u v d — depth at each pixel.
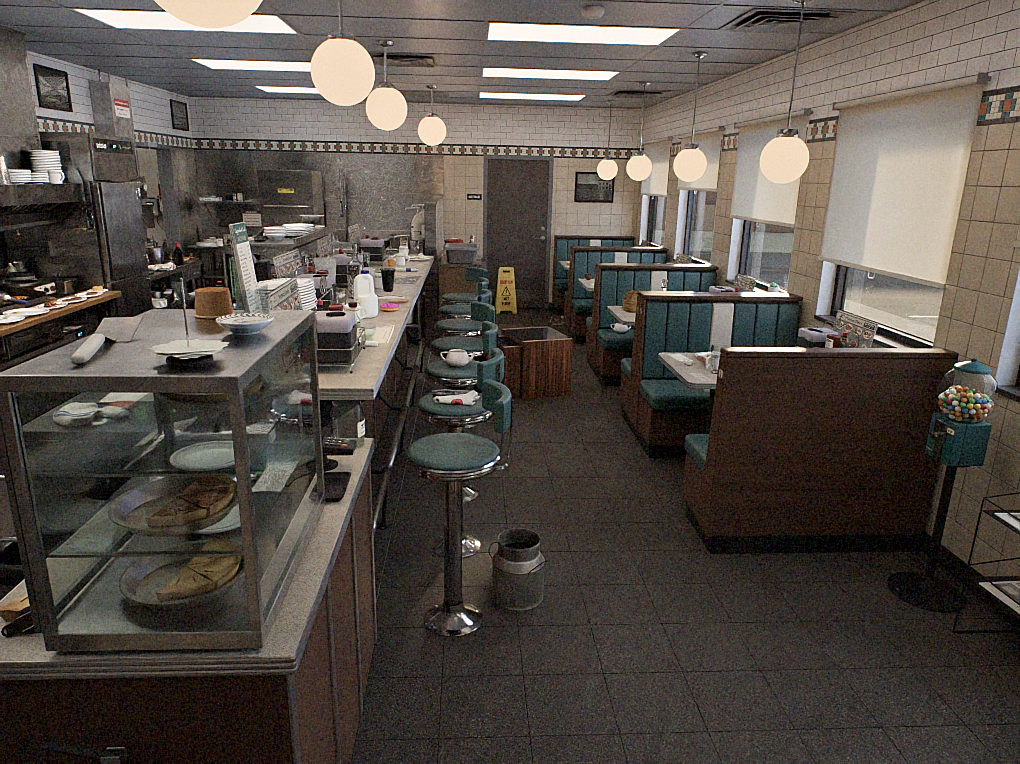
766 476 3.455
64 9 4.288
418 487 4.256
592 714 2.478
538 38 4.886
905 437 3.437
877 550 3.611
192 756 1.402
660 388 4.756
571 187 9.694
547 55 5.543
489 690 2.583
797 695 2.590
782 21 4.096
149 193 9.418
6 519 3.761
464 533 3.563
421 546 3.578
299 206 8.821
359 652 2.248
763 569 3.431
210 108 9.166
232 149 9.321
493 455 2.716
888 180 3.916
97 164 5.393
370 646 2.556
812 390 3.341
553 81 7.014
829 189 4.557
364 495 2.393
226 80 7.458
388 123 5.159
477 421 3.245
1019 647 2.886
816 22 4.095
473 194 9.644
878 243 4.009
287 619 1.456
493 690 2.583
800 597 3.205
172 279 7.104
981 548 3.226
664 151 8.406
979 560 3.238
